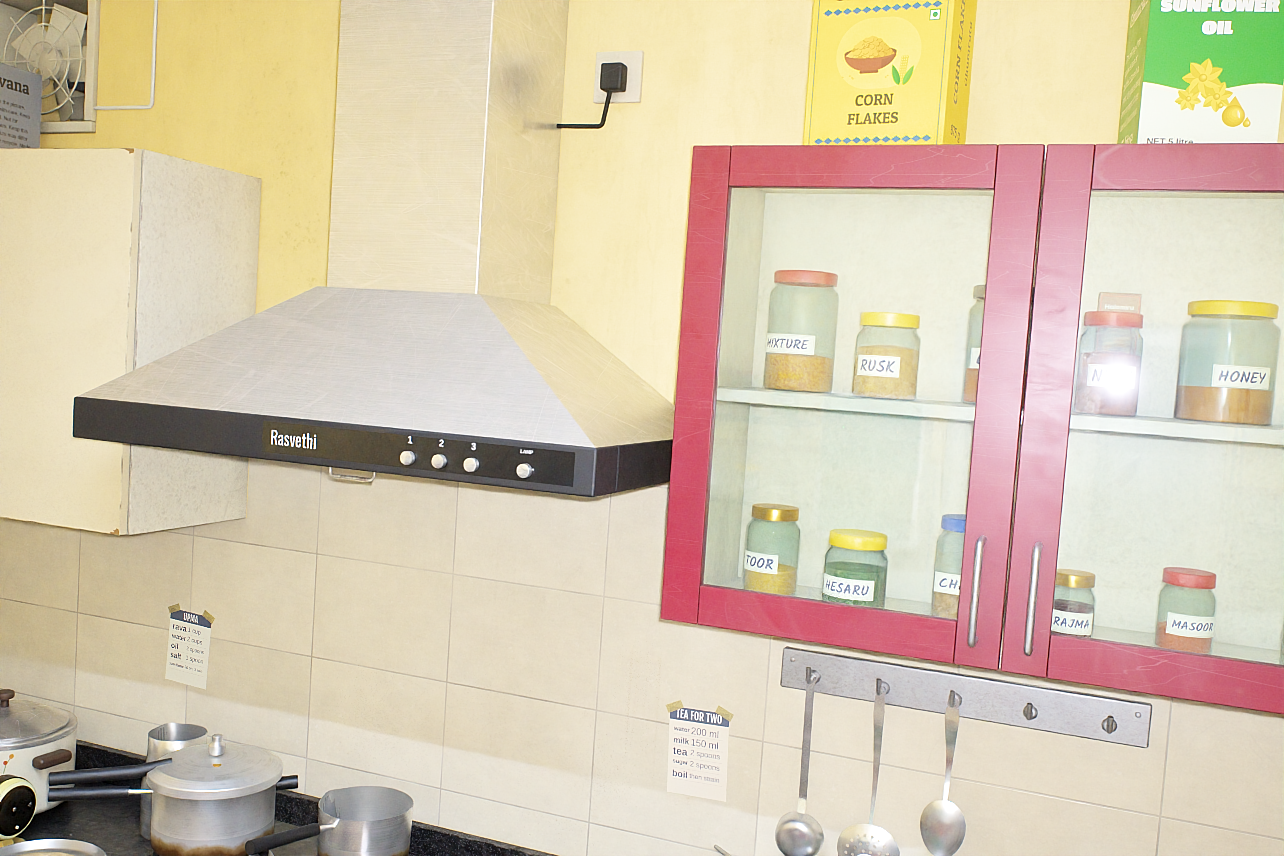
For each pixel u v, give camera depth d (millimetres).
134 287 1998
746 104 1908
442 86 1818
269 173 2262
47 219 2050
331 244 1905
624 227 1994
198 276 2133
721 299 1607
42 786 2221
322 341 1801
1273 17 1424
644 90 1972
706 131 1934
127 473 2020
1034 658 1466
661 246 1971
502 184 1854
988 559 1483
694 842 1985
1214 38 1440
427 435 1606
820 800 1901
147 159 1999
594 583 2036
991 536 1480
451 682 2150
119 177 1987
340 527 2228
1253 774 1666
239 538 2318
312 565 2255
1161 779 1711
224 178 2172
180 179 2072
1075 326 1435
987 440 1478
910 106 1600
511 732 2107
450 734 2155
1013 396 1465
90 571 2466
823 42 1657
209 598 2351
